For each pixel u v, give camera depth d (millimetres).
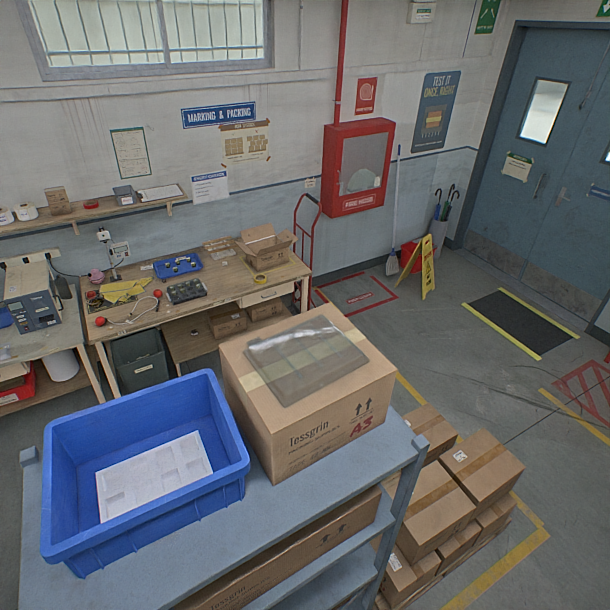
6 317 2743
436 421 2621
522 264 4438
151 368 3010
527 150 4068
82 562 760
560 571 2273
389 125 3543
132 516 734
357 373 953
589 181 3650
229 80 2859
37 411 3062
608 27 3162
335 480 956
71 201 2790
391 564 1957
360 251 4515
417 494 2005
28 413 3046
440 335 3822
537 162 4010
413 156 4171
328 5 2973
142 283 2997
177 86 2715
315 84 3236
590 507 2558
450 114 4123
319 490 936
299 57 3047
